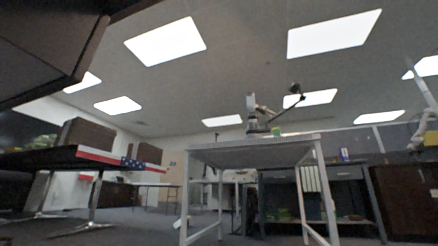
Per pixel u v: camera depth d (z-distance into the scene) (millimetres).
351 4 1834
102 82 3319
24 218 2144
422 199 1470
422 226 1403
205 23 2145
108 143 1820
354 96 3719
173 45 2476
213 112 4561
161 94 3778
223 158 1545
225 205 4510
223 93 3742
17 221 2074
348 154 2231
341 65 2799
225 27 2200
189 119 5069
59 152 1582
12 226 1914
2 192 2697
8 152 1779
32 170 3134
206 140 5925
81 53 183
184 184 1153
